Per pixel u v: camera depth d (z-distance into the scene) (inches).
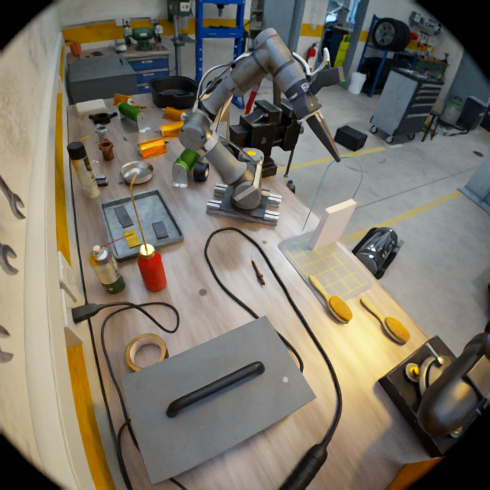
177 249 36.36
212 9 130.38
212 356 19.96
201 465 20.54
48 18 57.65
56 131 43.86
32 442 9.92
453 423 16.81
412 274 80.21
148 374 18.67
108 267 27.36
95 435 18.03
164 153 52.90
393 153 135.52
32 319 14.31
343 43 204.82
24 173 21.80
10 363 11.22
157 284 30.53
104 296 30.70
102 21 112.48
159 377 18.61
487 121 189.72
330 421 23.50
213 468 20.45
